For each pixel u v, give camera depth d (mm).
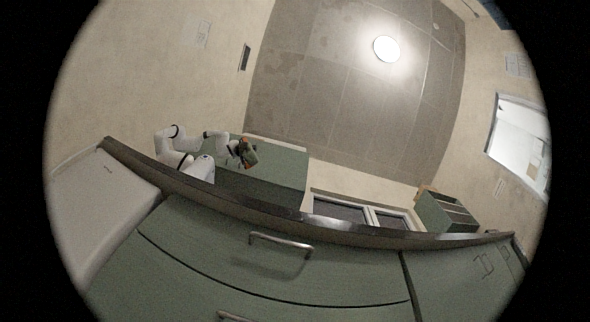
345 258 326
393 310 193
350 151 2359
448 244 361
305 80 2052
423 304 189
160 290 141
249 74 1963
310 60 1936
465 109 1614
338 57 1875
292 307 203
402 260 337
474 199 1264
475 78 1240
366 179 2239
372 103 2058
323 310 203
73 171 149
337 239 366
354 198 1730
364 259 328
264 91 2161
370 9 1476
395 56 1669
